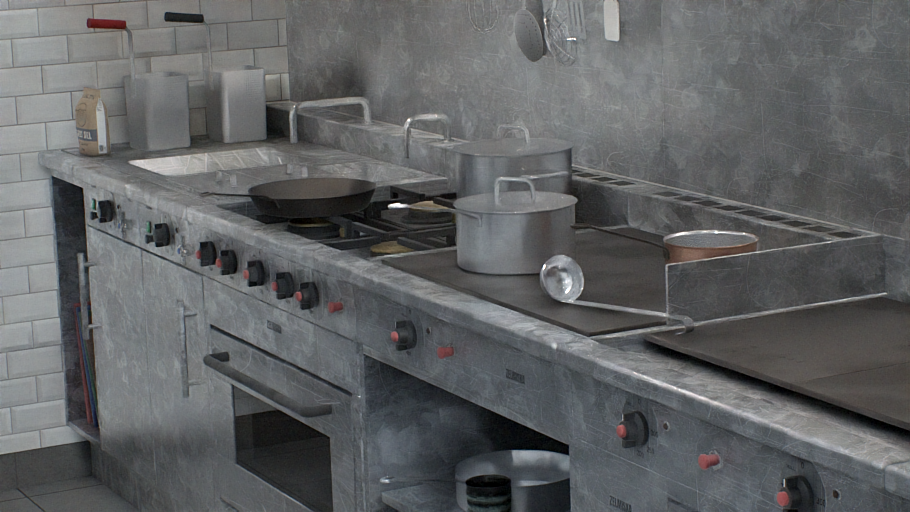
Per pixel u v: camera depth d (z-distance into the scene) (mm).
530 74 4819
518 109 4886
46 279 5795
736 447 3011
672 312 3459
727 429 2978
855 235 3790
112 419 5517
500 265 3891
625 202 4361
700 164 4262
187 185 5015
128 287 5279
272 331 4484
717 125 4194
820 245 3576
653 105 4388
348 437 4196
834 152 3878
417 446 4189
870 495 2754
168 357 5079
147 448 5296
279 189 4782
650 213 4282
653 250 4079
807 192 3963
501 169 4338
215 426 4853
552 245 3900
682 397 3063
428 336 3834
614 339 3408
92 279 5526
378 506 4169
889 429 2947
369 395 4123
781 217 3989
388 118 5490
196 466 4996
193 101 5912
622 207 4373
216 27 5910
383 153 5336
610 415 3306
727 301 3506
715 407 2993
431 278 3905
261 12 5964
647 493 3237
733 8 4101
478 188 4368
